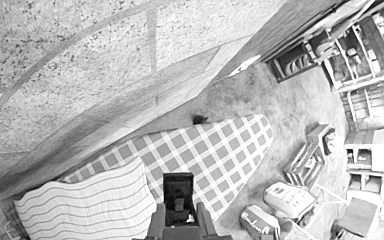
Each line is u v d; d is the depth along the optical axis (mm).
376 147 1042
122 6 128
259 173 1365
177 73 466
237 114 1383
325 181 1576
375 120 1216
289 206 980
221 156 409
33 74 121
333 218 1605
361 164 1400
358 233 449
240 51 704
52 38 103
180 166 386
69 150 548
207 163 400
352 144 1558
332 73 1682
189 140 398
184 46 309
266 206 1346
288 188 1203
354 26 963
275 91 1506
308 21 669
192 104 1314
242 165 418
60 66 149
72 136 419
